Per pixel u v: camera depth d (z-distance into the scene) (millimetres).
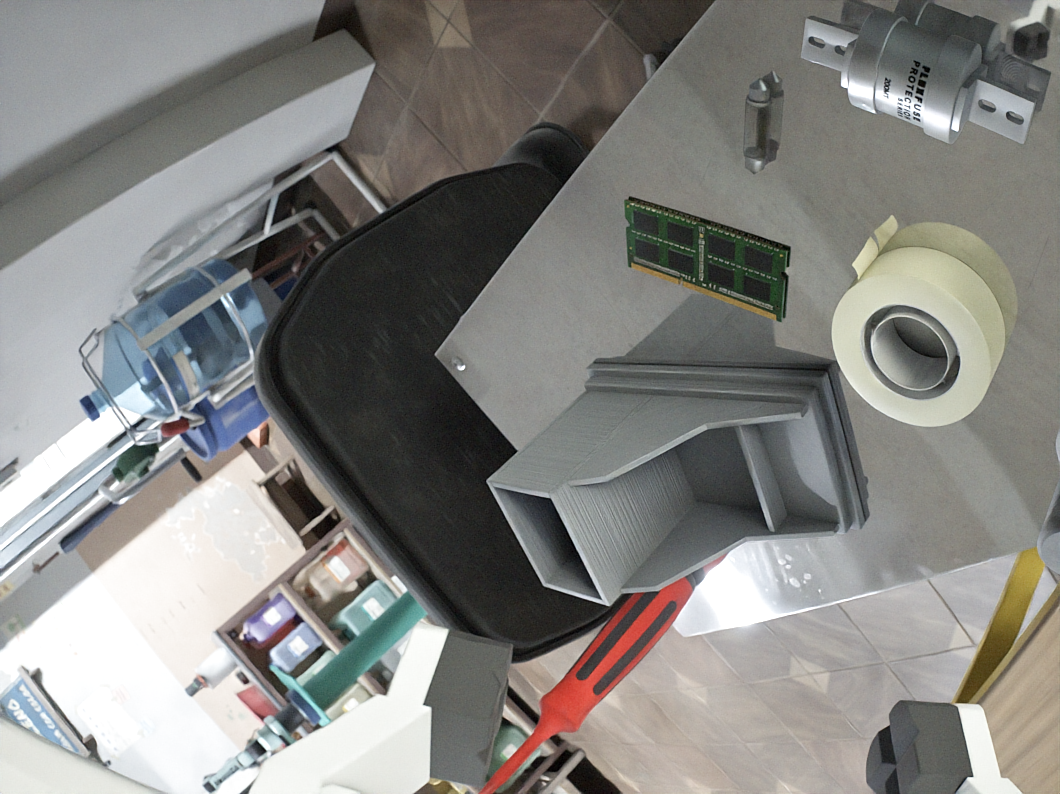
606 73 1399
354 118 1965
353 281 694
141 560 3596
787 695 2195
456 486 689
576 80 1453
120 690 3316
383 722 100
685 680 2540
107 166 1413
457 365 456
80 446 3275
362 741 96
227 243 2320
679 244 301
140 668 3405
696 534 346
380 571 3652
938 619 1617
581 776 3945
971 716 109
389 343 696
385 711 101
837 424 297
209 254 2282
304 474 3892
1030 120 175
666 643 2473
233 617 3290
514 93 1573
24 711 3031
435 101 1736
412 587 673
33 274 1358
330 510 3834
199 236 2131
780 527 327
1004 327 229
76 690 3218
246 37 1510
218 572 3748
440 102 1727
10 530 3024
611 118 1456
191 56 1418
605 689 384
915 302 227
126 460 2113
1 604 3185
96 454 3675
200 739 3406
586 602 724
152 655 3455
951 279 222
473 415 721
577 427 346
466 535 679
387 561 671
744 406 307
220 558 3777
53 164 1332
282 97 1638
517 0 1420
